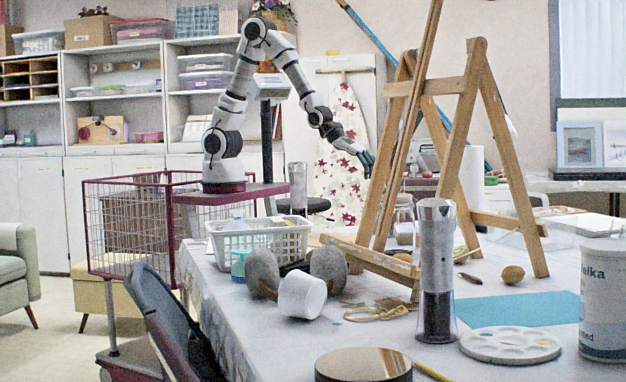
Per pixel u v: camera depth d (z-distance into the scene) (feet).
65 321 12.354
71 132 15.775
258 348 3.824
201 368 4.989
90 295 11.401
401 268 4.463
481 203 7.734
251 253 5.010
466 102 4.669
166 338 3.054
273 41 7.428
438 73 14.072
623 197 13.254
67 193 15.601
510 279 4.984
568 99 13.279
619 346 3.288
